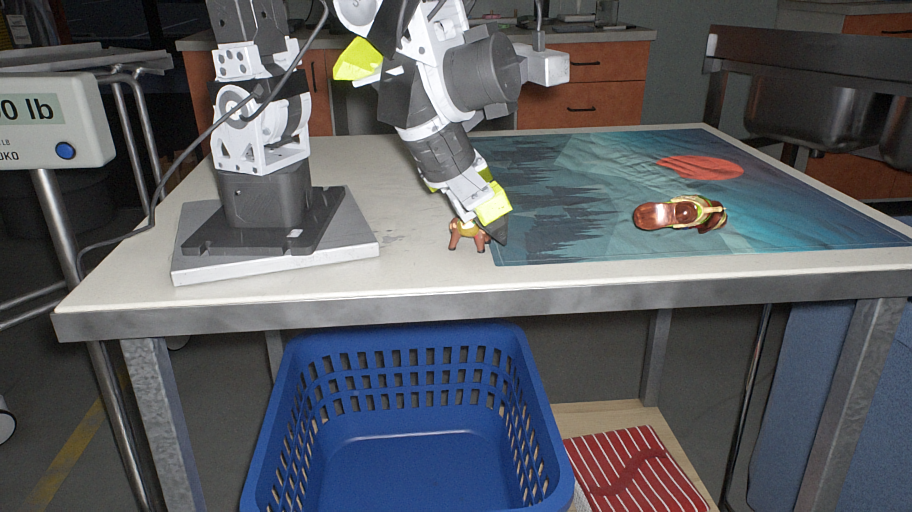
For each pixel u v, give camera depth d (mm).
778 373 1161
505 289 572
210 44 2238
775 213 716
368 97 2981
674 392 1810
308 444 1237
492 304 577
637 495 1039
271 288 571
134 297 560
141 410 633
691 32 2990
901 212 3015
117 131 4727
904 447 895
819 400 1057
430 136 538
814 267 595
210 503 1465
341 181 850
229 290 569
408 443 1229
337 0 494
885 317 660
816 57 1793
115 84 1899
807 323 1076
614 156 934
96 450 1633
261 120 594
